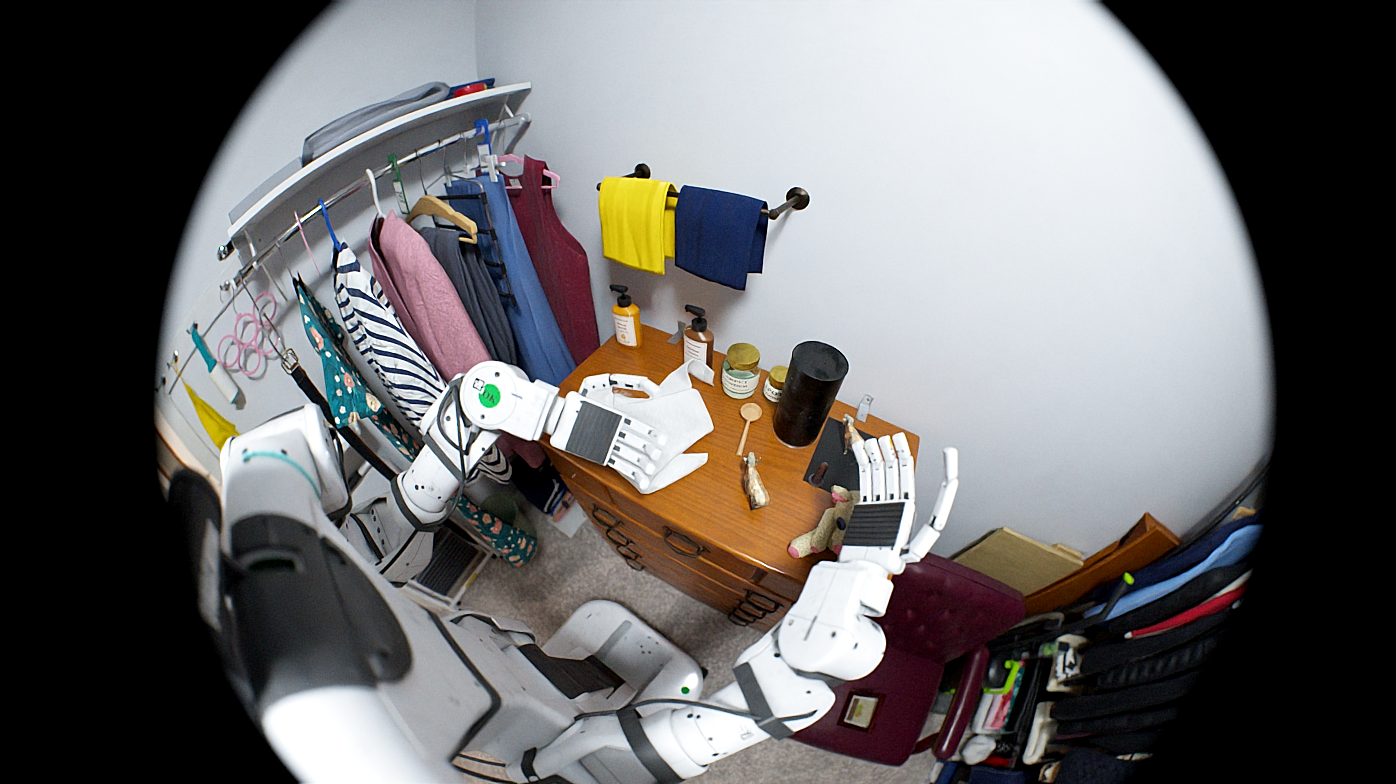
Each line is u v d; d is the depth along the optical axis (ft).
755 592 2.514
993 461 2.223
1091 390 1.380
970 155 1.085
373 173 1.078
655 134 1.788
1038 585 2.510
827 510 1.796
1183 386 0.762
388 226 1.257
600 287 3.093
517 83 1.707
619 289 2.446
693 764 0.718
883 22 0.773
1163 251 0.561
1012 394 1.804
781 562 1.795
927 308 1.810
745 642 4.171
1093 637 2.128
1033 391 1.689
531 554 3.227
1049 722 1.367
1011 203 1.119
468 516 2.340
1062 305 1.254
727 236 1.627
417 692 0.305
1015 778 1.104
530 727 0.714
